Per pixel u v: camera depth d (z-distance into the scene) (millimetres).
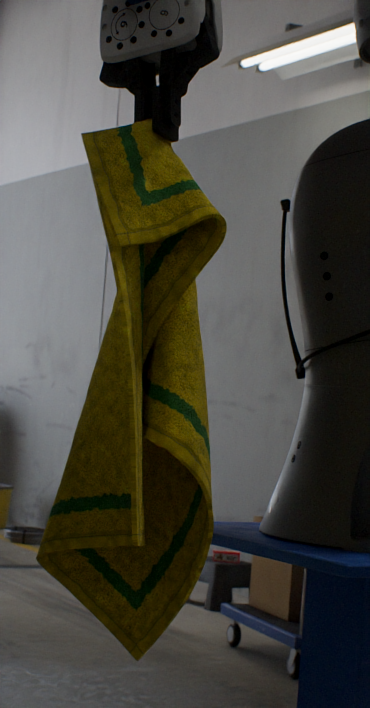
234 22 7819
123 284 1129
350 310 1425
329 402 1426
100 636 5796
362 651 1410
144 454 1248
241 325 7493
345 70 6806
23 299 10302
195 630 6112
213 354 7737
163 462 1239
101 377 1202
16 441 10207
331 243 1436
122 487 1176
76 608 6461
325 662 1456
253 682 5104
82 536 1184
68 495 1199
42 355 9899
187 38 1180
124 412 1178
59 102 9985
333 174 1435
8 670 4993
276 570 5599
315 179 1451
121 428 1180
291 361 7030
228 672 5252
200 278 7936
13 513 10150
